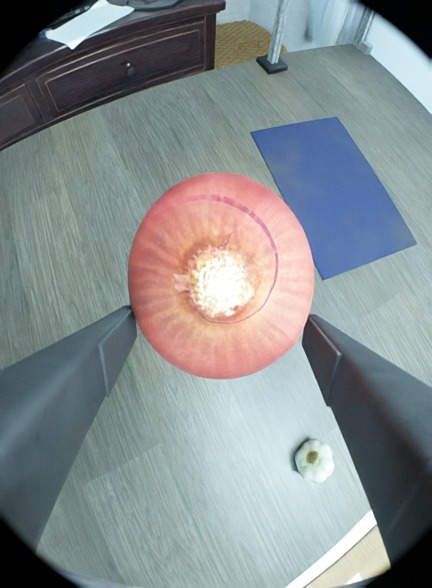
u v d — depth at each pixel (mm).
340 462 341
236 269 58
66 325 378
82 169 471
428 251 461
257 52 972
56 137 496
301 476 334
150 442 337
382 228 465
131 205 451
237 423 351
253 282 61
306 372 378
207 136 514
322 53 653
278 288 69
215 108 543
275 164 496
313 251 440
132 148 493
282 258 70
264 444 345
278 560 298
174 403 355
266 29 1091
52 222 432
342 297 420
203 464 333
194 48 722
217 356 74
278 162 498
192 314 64
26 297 388
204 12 632
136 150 492
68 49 538
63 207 443
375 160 526
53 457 50
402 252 456
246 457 338
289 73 605
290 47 1034
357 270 437
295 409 361
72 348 67
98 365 73
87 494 310
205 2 614
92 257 416
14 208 437
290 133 527
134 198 456
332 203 475
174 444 338
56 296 391
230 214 67
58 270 405
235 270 58
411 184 513
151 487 319
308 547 305
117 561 286
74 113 698
